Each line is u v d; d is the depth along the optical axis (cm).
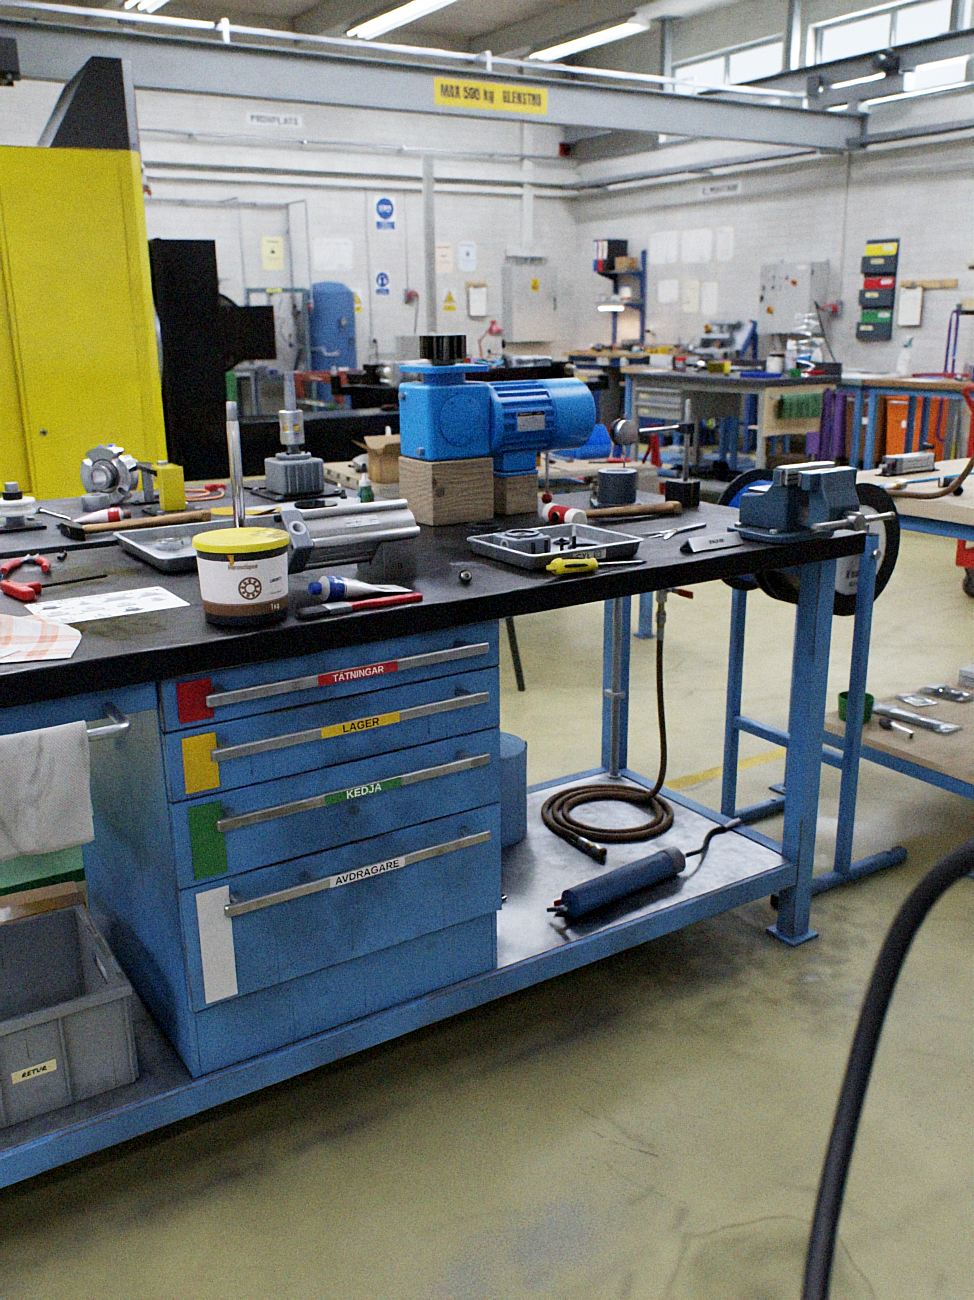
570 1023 221.6
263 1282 163.3
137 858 184.3
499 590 180.0
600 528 213.4
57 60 621.7
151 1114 172.6
